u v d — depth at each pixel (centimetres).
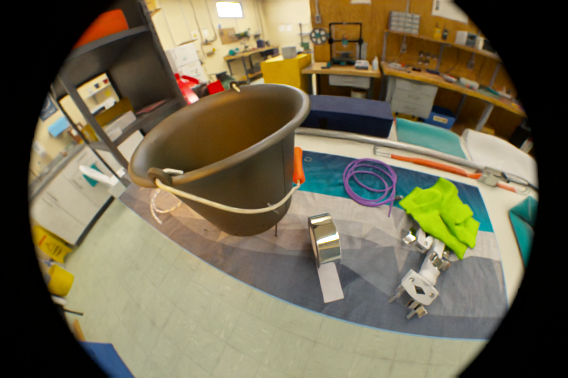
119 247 122.8
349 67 149.3
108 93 159.3
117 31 36.0
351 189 39.9
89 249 124.1
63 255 113.2
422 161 41.3
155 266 107.6
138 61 64.9
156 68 66.7
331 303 24.6
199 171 14.4
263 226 32.9
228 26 320.6
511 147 31.5
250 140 42.5
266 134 39.7
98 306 81.8
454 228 25.6
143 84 79.1
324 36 136.8
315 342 68.2
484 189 31.4
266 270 30.2
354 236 32.0
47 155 99.8
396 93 127.4
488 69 88.1
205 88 158.9
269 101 32.9
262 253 32.6
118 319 76.9
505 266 17.8
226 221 27.6
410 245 28.1
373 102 55.5
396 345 57.6
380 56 150.3
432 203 29.2
